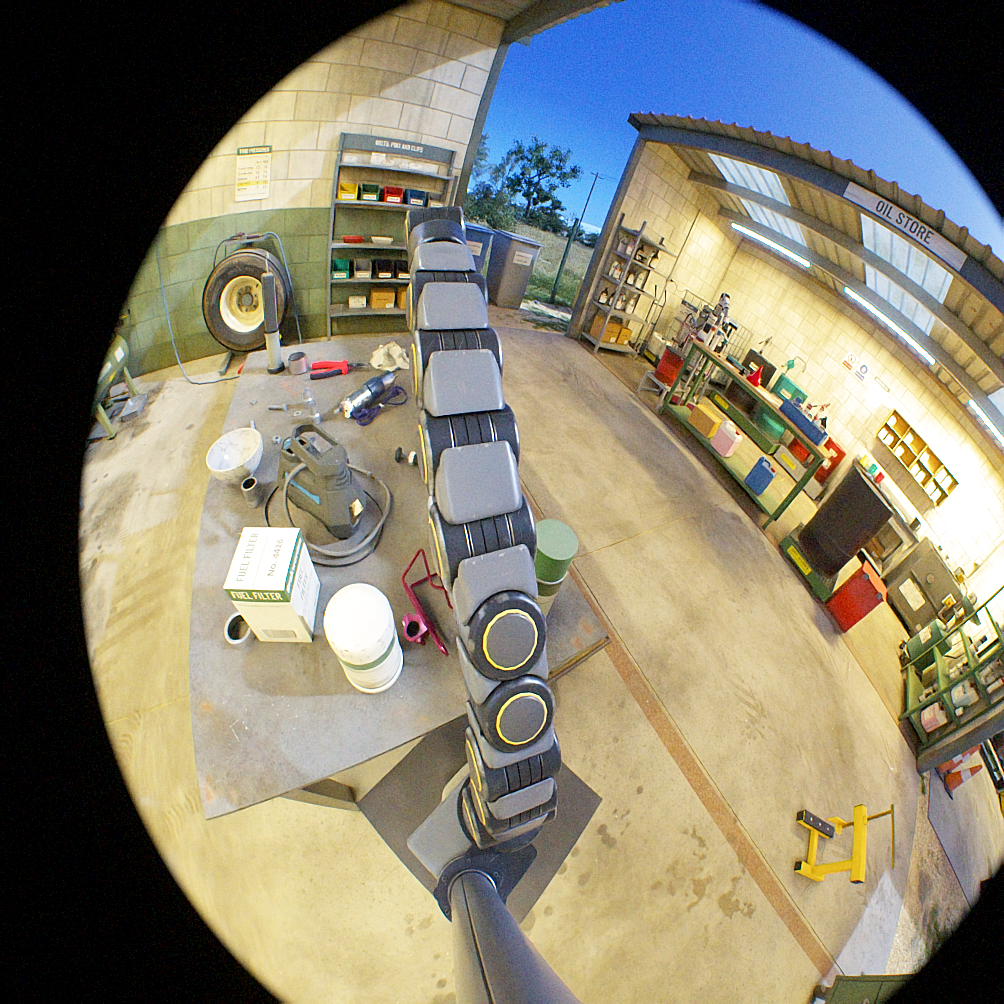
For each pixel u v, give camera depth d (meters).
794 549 2.835
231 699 0.279
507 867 0.312
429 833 0.308
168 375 1.285
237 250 1.193
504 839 0.260
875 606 2.293
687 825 1.152
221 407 1.411
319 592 0.434
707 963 0.764
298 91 0.758
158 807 0.365
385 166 1.508
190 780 0.501
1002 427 1.816
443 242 0.197
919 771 1.786
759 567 2.596
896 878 1.101
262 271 1.366
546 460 2.340
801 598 2.594
